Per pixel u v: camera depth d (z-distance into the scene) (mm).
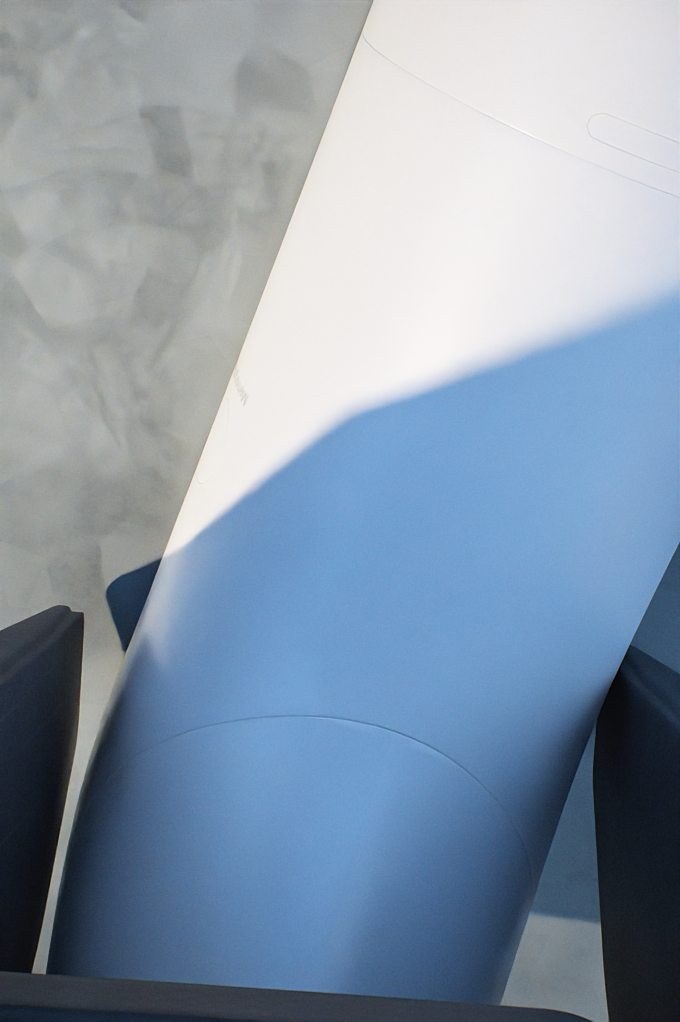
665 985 116
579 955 163
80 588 148
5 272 137
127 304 138
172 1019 63
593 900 160
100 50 129
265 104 131
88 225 135
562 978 164
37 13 129
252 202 134
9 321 138
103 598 148
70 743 142
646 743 125
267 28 129
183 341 139
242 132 132
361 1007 65
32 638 129
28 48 130
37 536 146
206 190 134
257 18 128
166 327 138
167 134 132
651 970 120
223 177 133
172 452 143
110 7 128
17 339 139
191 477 144
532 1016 65
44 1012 63
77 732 146
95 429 142
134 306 138
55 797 136
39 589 148
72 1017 63
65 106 131
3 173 133
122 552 147
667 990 115
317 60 129
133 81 130
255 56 129
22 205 134
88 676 152
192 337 139
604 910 136
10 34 129
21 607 149
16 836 123
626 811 130
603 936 135
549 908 161
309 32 129
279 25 128
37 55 130
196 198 134
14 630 131
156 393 141
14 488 144
